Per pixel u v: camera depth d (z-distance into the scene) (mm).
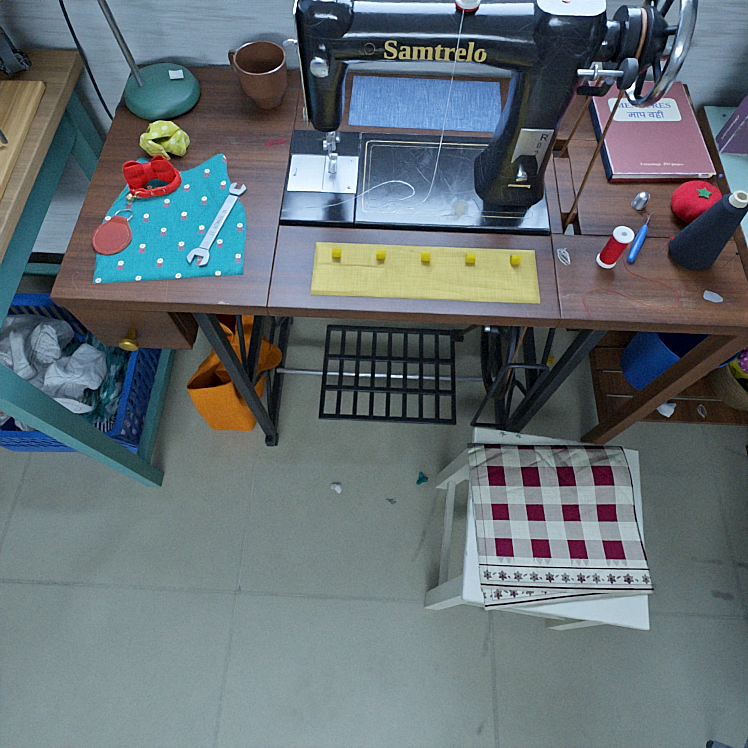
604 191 747
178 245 703
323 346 1495
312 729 1111
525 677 1153
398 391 1335
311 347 1493
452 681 1149
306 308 664
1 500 1308
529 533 840
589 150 780
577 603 804
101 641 1178
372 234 713
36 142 754
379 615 1203
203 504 1307
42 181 822
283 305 664
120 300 667
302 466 1348
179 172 757
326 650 1173
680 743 1103
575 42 531
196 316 775
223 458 1356
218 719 1117
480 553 827
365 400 1426
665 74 531
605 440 1279
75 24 823
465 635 1187
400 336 1509
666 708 1130
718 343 832
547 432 1390
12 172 730
